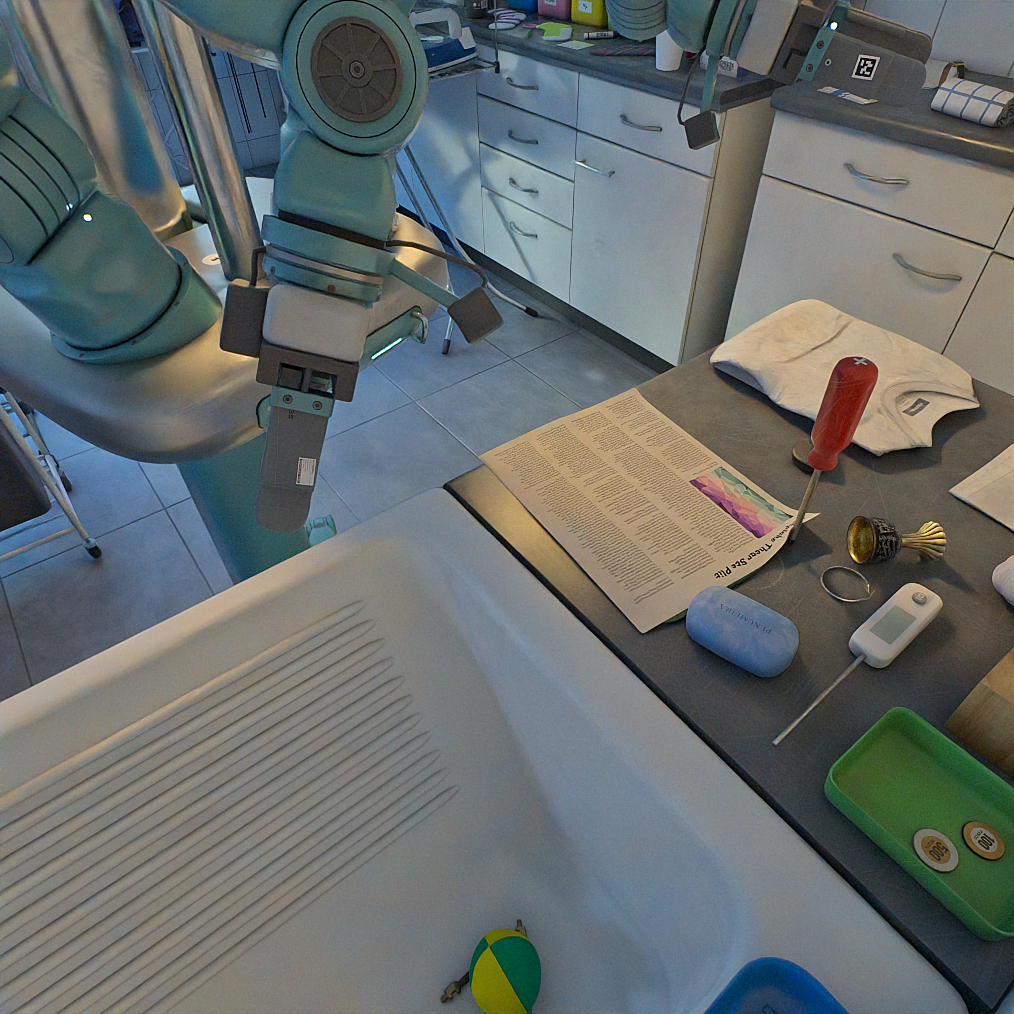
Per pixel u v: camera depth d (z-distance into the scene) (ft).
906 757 1.632
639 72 5.989
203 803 1.932
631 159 6.557
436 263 2.804
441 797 2.234
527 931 2.163
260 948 1.987
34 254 1.917
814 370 2.633
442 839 2.239
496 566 2.093
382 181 1.125
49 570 5.961
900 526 2.175
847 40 1.652
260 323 1.207
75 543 6.182
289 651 2.066
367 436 7.182
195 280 2.272
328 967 2.064
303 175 1.101
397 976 2.089
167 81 2.114
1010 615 1.928
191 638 1.949
